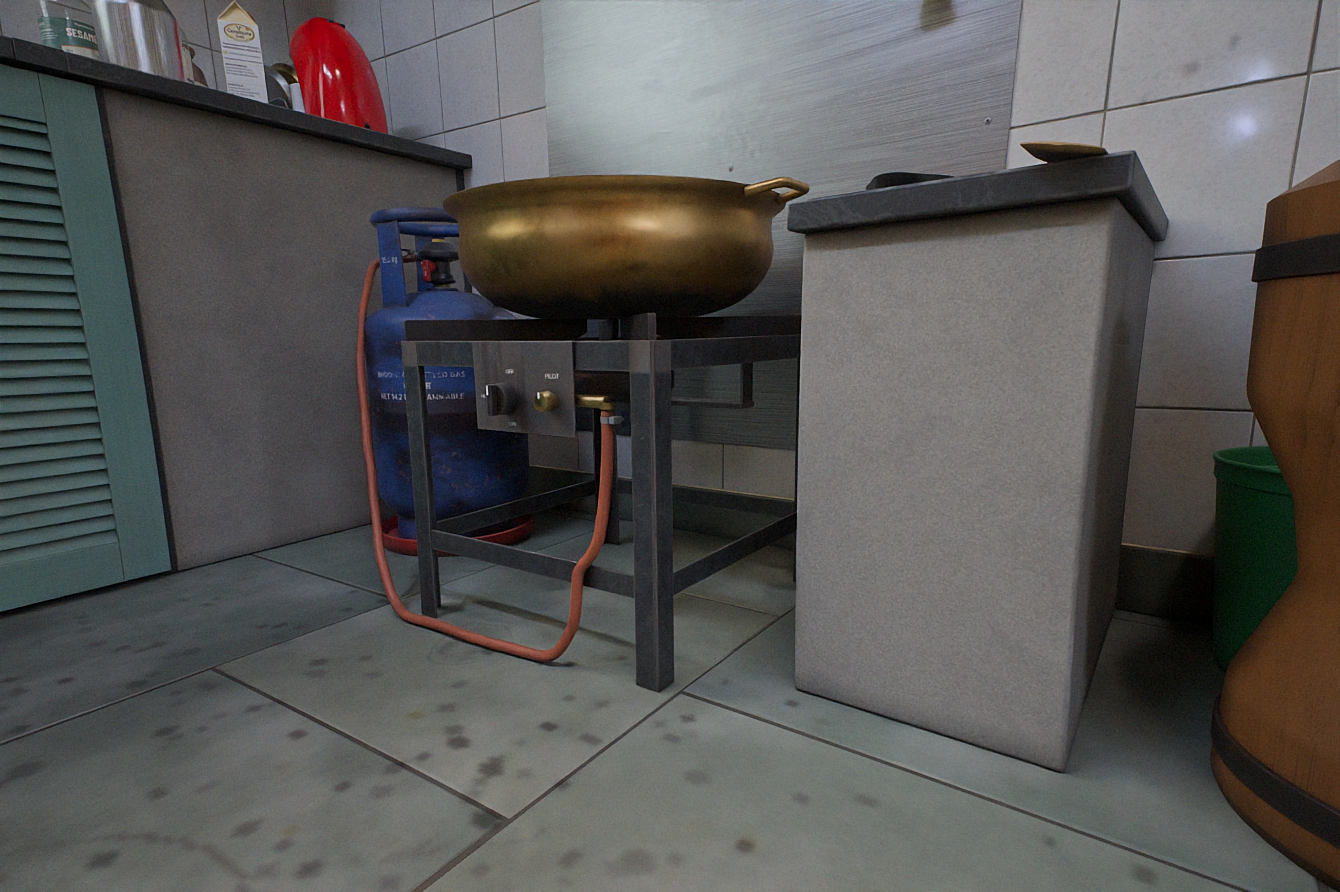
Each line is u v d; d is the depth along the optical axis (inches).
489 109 68.91
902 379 29.87
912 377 29.63
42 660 41.16
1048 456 27.29
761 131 53.44
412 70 74.13
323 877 24.25
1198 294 40.77
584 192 34.24
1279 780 24.63
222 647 41.89
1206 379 41.12
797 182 36.11
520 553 39.48
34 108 46.23
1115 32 41.28
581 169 63.53
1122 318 31.05
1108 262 25.47
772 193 38.06
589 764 29.69
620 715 33.21
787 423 55.69
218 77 75.70
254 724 33.64
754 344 39.70
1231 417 40.79
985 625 29.54
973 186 26.67
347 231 63.15
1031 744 29.30
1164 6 39.94
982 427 28.41
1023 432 27.63
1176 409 42.11
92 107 48.40
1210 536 42.11
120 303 50.29
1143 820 26.46
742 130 54.28
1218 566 36.97
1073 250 25.91
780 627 42.52
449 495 56.16
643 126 59.21
